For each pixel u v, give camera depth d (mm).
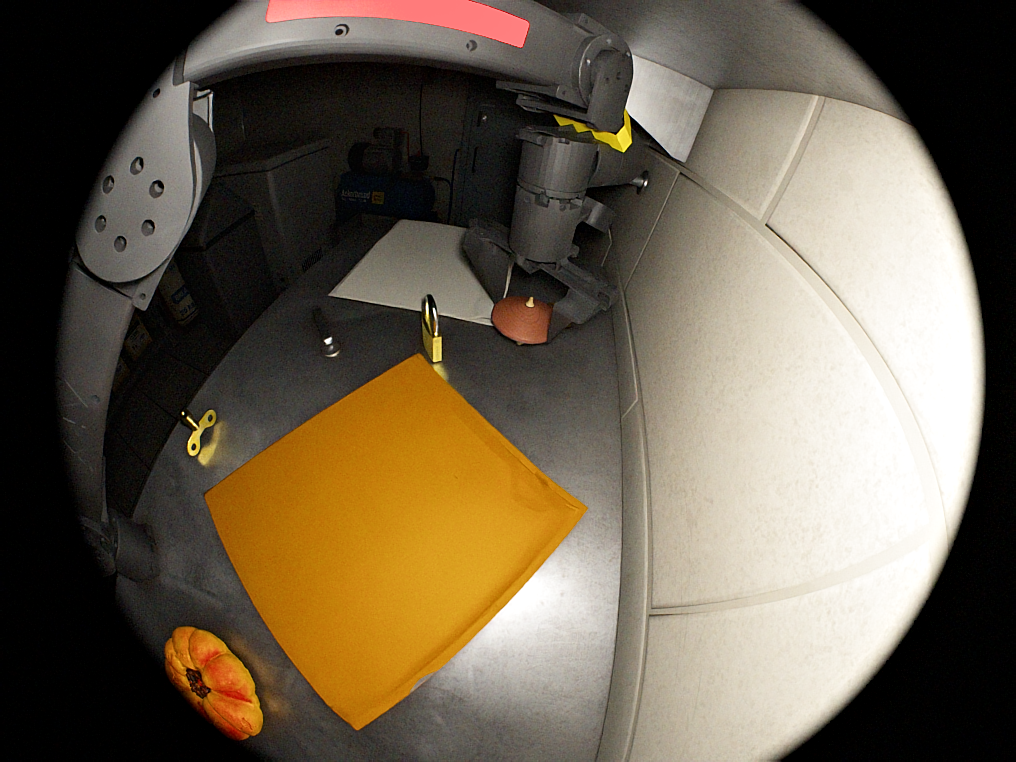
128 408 775
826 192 100
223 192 784
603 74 124
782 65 75
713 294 226
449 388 313
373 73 1011
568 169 188
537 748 116
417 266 451
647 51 181
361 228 515
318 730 88
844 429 88
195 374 1060
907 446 51
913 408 51
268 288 1318
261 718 68
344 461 233
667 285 320
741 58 101
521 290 461
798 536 96
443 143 1430
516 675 160
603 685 158
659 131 274
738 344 184
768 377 149
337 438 245
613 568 228
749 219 183
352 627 153
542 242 238
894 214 55
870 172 63
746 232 185
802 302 127
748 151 175
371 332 349
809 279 123
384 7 53
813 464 102
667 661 137
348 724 102
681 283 287
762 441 143
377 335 348
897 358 62
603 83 130
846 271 93
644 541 235
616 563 232
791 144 122
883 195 59
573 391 350
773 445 133
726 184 212
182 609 102
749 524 132
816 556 81
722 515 157
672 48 146
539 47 103
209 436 214
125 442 675
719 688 86
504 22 83
